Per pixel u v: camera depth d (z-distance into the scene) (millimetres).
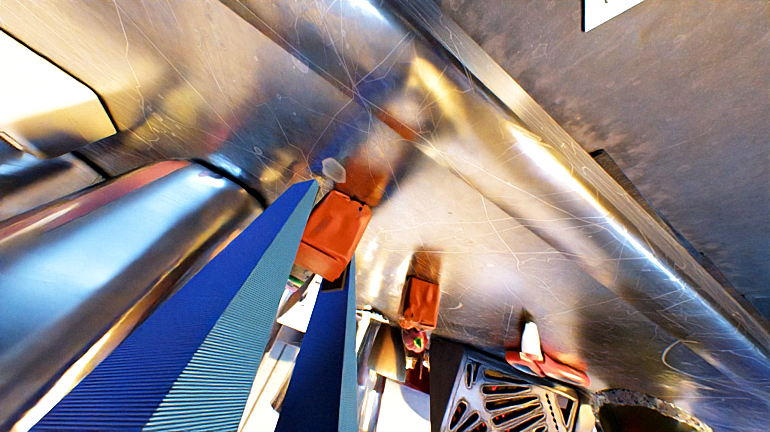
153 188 80
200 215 84
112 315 60
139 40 56
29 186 132
